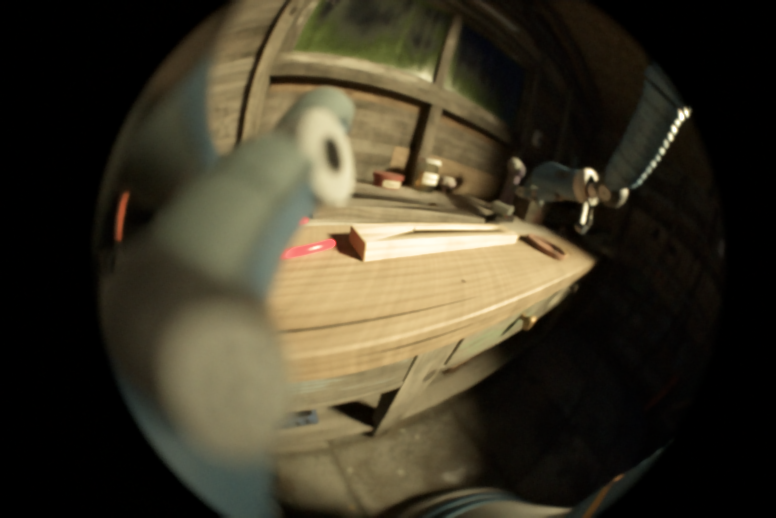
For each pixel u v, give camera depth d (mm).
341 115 53
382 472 458
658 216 690
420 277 187
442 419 727
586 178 305
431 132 589
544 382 952
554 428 638
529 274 255
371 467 470
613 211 1157
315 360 97
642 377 677
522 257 310
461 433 665
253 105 297
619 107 567
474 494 302
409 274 187
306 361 94
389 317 135
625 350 979
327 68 332
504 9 273
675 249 506
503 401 834
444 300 165
